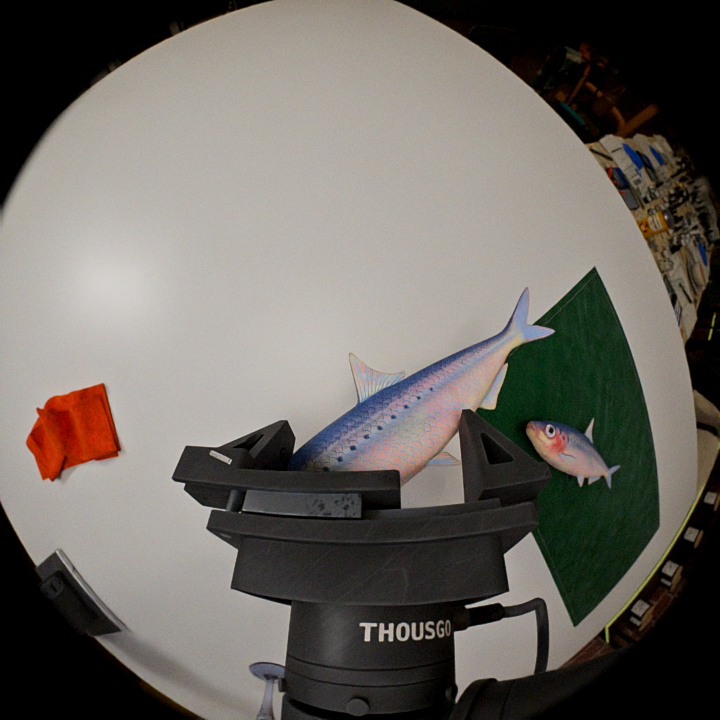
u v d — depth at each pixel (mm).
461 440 140
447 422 145
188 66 242
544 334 177
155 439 234
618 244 317
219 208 249
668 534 338
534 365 281
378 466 134
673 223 406
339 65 272
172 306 241
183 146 243
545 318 285
